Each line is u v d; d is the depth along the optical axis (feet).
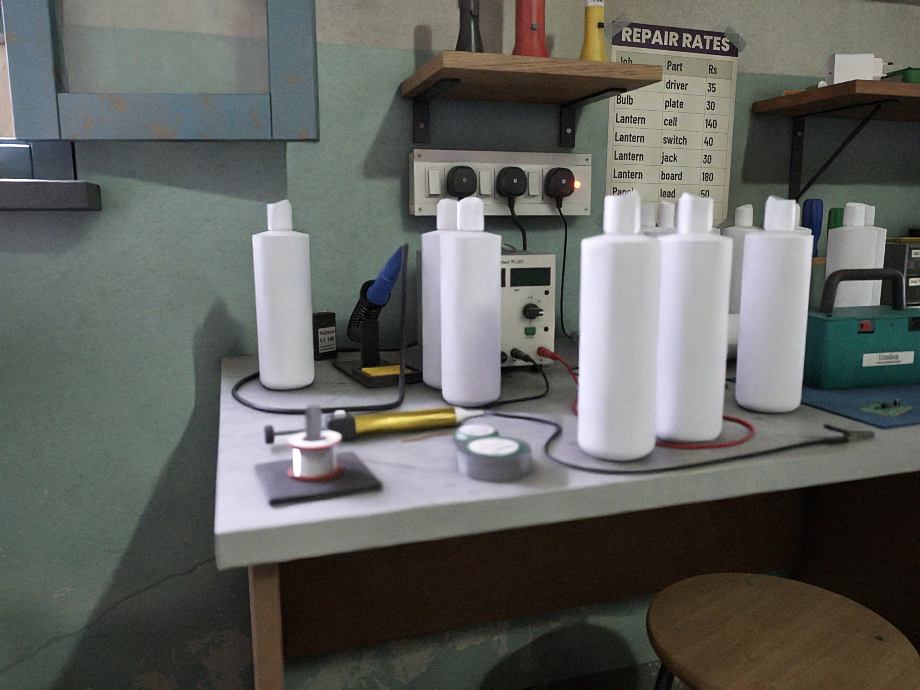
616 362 1.844
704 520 4.240
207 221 3.319
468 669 4.103
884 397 2.548
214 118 2.942
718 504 4.254
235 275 3.392
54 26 2.888
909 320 2.701
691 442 2.035
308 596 3.565
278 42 2.905
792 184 4.258
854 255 3.355
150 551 3.466
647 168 3.963
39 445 3.247
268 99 2.941
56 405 3.243
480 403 2.449
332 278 3.533
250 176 3.346
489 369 2.439
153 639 3.535
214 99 2.930
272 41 2.903
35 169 3.081
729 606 3.002
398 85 3.488
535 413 2.391
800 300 2.297
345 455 1.910
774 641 2.753
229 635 3.648
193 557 3.533
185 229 3.296
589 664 4.355
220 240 3.349
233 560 1.507
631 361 1.841
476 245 2.352
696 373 1.990
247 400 2.495
